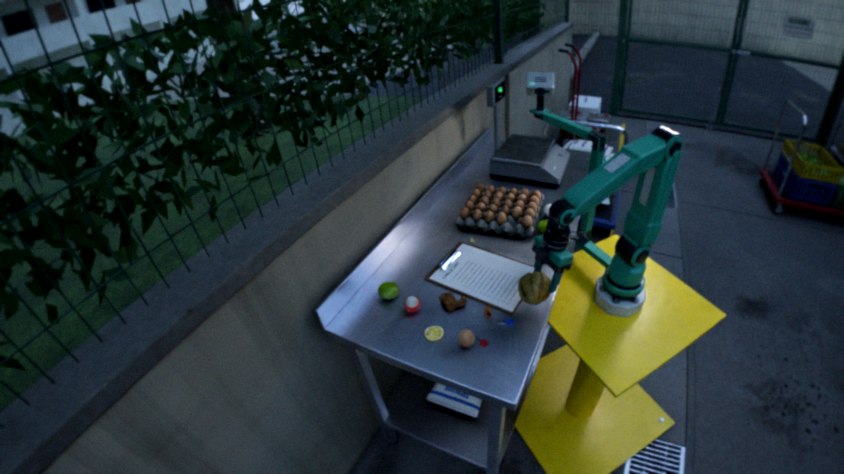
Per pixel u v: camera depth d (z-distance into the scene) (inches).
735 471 47.50
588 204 33.69
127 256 38.11
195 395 29.50
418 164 58.87
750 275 82.63
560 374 69.11
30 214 26.31
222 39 38.73
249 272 32.88
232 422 33.76
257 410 36.79
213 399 31.37
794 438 48.71
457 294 45.03
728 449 50.76
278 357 38.70
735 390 59.22
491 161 67.05
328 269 44.03
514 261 48.59
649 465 52.32
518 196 57.95
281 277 37.33
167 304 28.36
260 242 34.74
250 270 32.95
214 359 31.05
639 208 38.57
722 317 41.01
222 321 31.39
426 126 57.77
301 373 42.63
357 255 48.89
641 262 40.72
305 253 39.97
